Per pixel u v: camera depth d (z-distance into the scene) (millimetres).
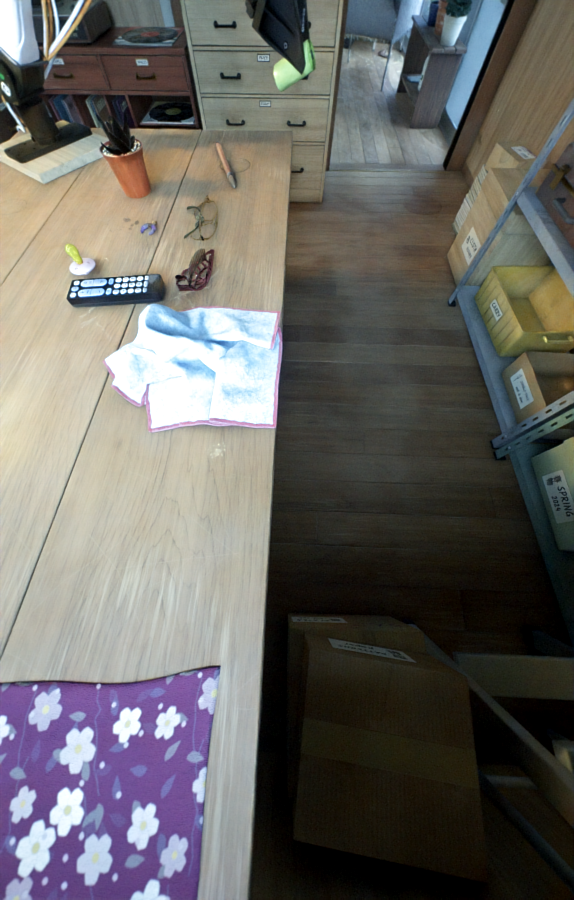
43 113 612
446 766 461
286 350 1353
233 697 245
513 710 787
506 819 543
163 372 394
